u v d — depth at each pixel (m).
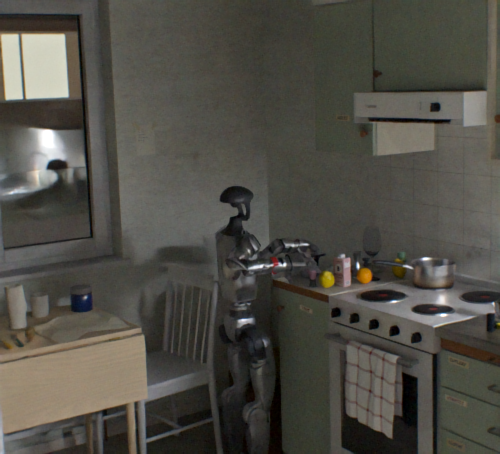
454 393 3.142
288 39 4.684
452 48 3.272
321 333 3.757
